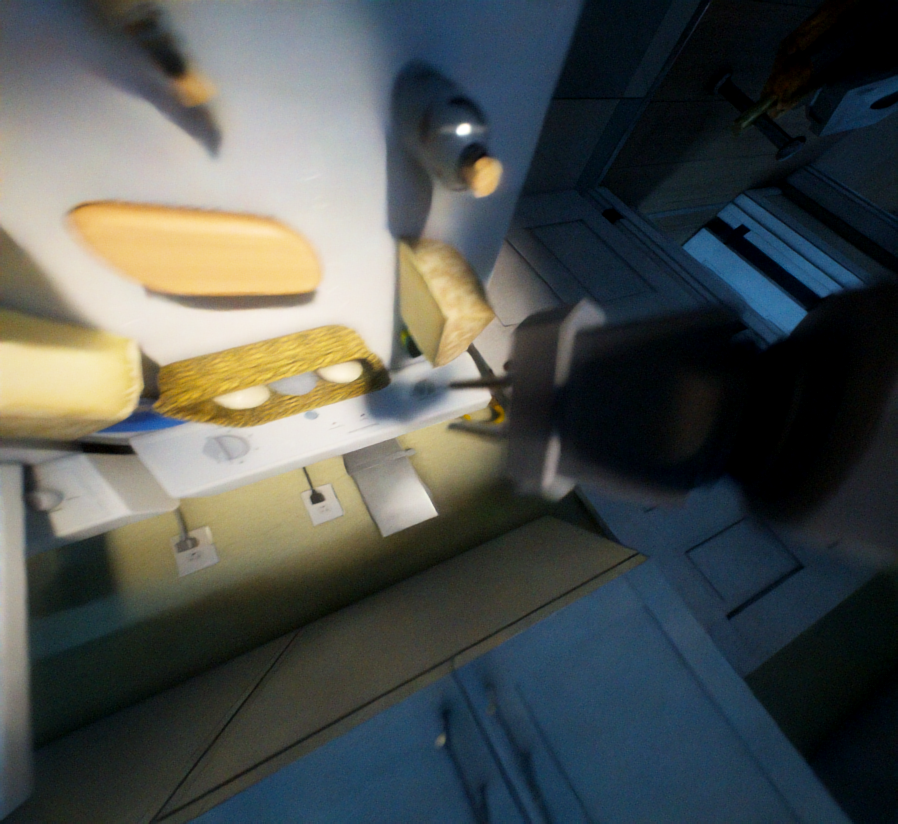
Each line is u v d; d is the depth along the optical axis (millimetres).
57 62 96
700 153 1023
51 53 94
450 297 209
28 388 154
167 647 475
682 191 1200
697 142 968
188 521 549
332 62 118
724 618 495
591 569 361
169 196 142
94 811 260
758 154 1139
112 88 105
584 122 763
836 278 1251
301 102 126
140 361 249
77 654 458
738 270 1527
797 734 539
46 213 132
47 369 166
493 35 127
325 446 450
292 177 153
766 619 503
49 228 138
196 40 101
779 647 488
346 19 108
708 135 955
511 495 649
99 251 131
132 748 332
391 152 158
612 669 299
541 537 520
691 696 298
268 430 426
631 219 937
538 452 94
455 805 245
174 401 239
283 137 136
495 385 119
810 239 1263
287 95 123
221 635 489
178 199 145
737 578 527
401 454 579
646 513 552
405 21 114
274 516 571
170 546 530
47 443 342
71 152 117
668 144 933
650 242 913
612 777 265
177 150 127
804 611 516
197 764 272
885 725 534
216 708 352
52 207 131
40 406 154
